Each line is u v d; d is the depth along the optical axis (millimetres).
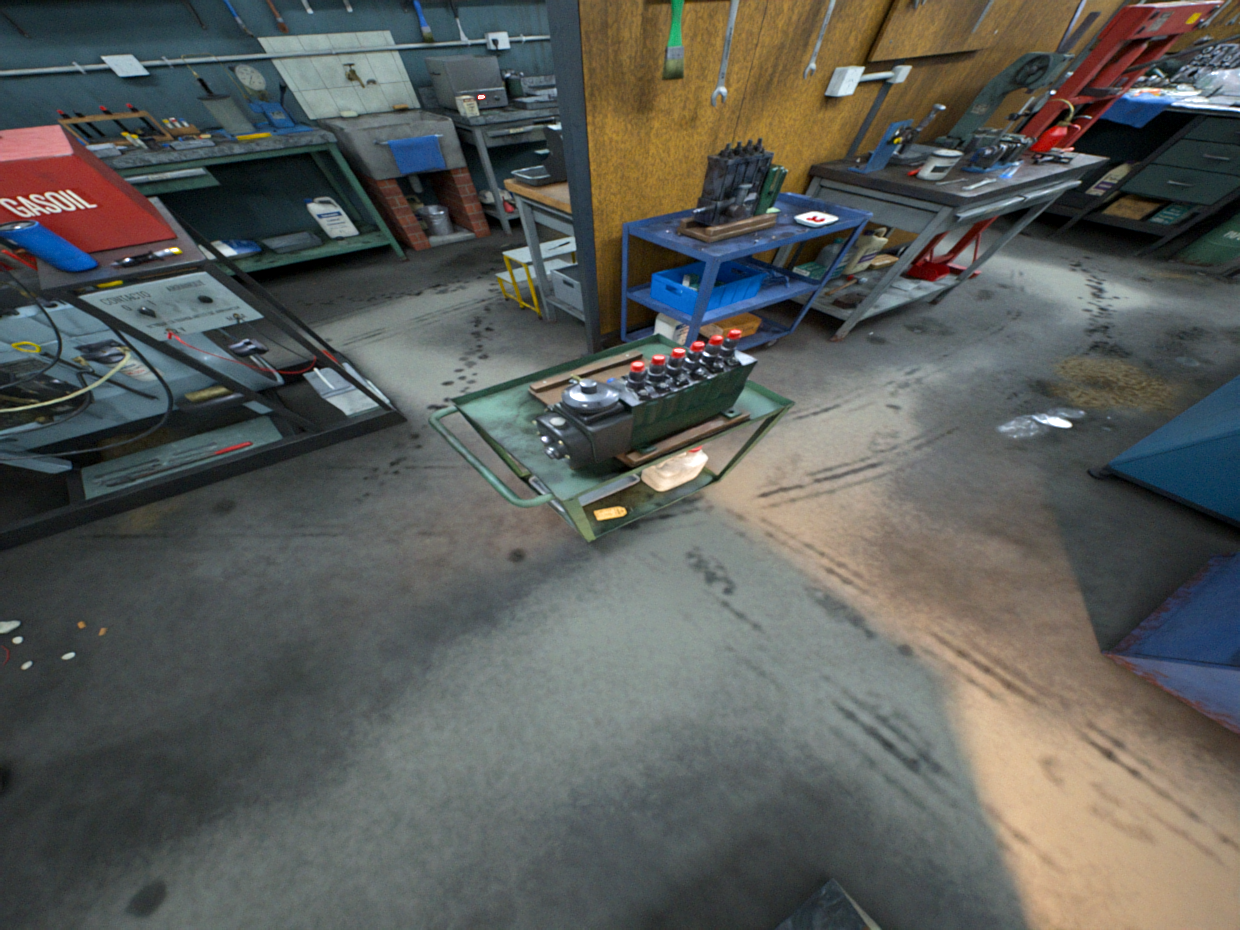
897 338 2146
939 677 1111
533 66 2609
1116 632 1179
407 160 2351
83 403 1195
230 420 1821
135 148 1919
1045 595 1252
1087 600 1240
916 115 1601
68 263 864
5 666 1168
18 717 1085
